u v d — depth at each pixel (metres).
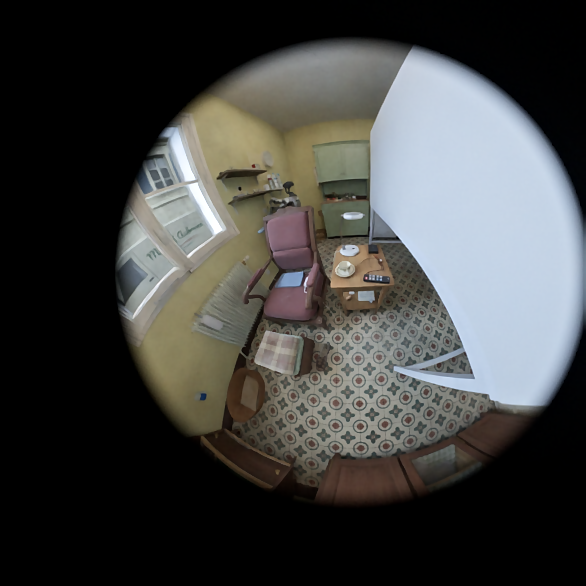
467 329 0.171
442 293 0.290
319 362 0.705
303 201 2.027
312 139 1.092
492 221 0.103
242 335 0.649
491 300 0.118
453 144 0.107
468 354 0.153
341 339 0.910
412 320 0.987
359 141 1.041
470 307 0.170
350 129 1.002
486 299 0.130
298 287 0.860
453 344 0.716
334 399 0.525
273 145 0.833
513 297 0.074
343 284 0.631
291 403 0.461
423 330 0.891
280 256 0.839
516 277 0.070
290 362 0.489
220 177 0.375
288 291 0.829
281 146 0.996
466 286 0.186
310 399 0.510
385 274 0.673
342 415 0.429
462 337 0.187
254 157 0.646
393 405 0.461
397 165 0.414
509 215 0.067
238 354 0.594
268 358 0.485
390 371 0.670
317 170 1.390
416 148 0.235
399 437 0.255
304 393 0.542
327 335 0.939
